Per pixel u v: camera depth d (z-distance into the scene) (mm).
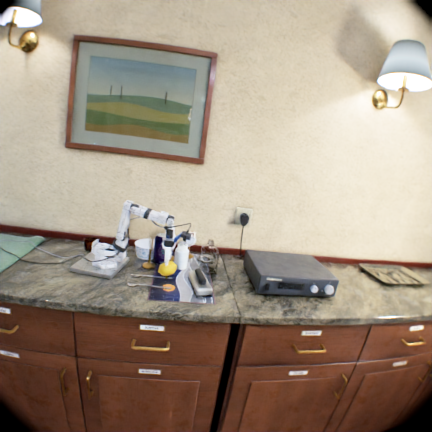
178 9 968
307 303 891
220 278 989
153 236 1190
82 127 1032
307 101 1116
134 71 1002
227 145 1126
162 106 1048
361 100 1140
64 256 970
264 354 836
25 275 790
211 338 796
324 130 1156
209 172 1146
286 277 896
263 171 1172
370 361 914
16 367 749
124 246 908
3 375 754
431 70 1136
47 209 1106
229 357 903
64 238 1130
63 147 1051
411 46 891
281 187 1200
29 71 957
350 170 1218
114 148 1058
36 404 798
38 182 1073
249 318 776
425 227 1355
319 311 848
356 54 1085
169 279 926
